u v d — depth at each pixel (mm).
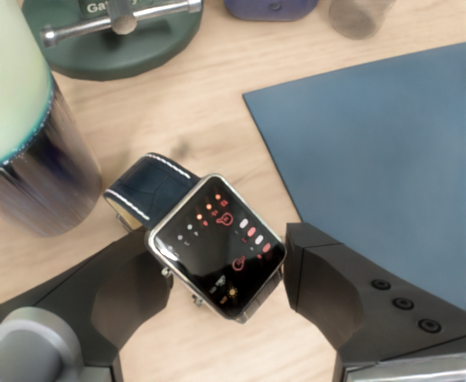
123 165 193
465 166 214
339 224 191
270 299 176
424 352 69
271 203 194
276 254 125
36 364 53
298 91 220
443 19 269
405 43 252
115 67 202
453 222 199
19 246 171
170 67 220
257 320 172
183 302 171
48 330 58
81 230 178
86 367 65
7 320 58
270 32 240
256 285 121
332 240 125
